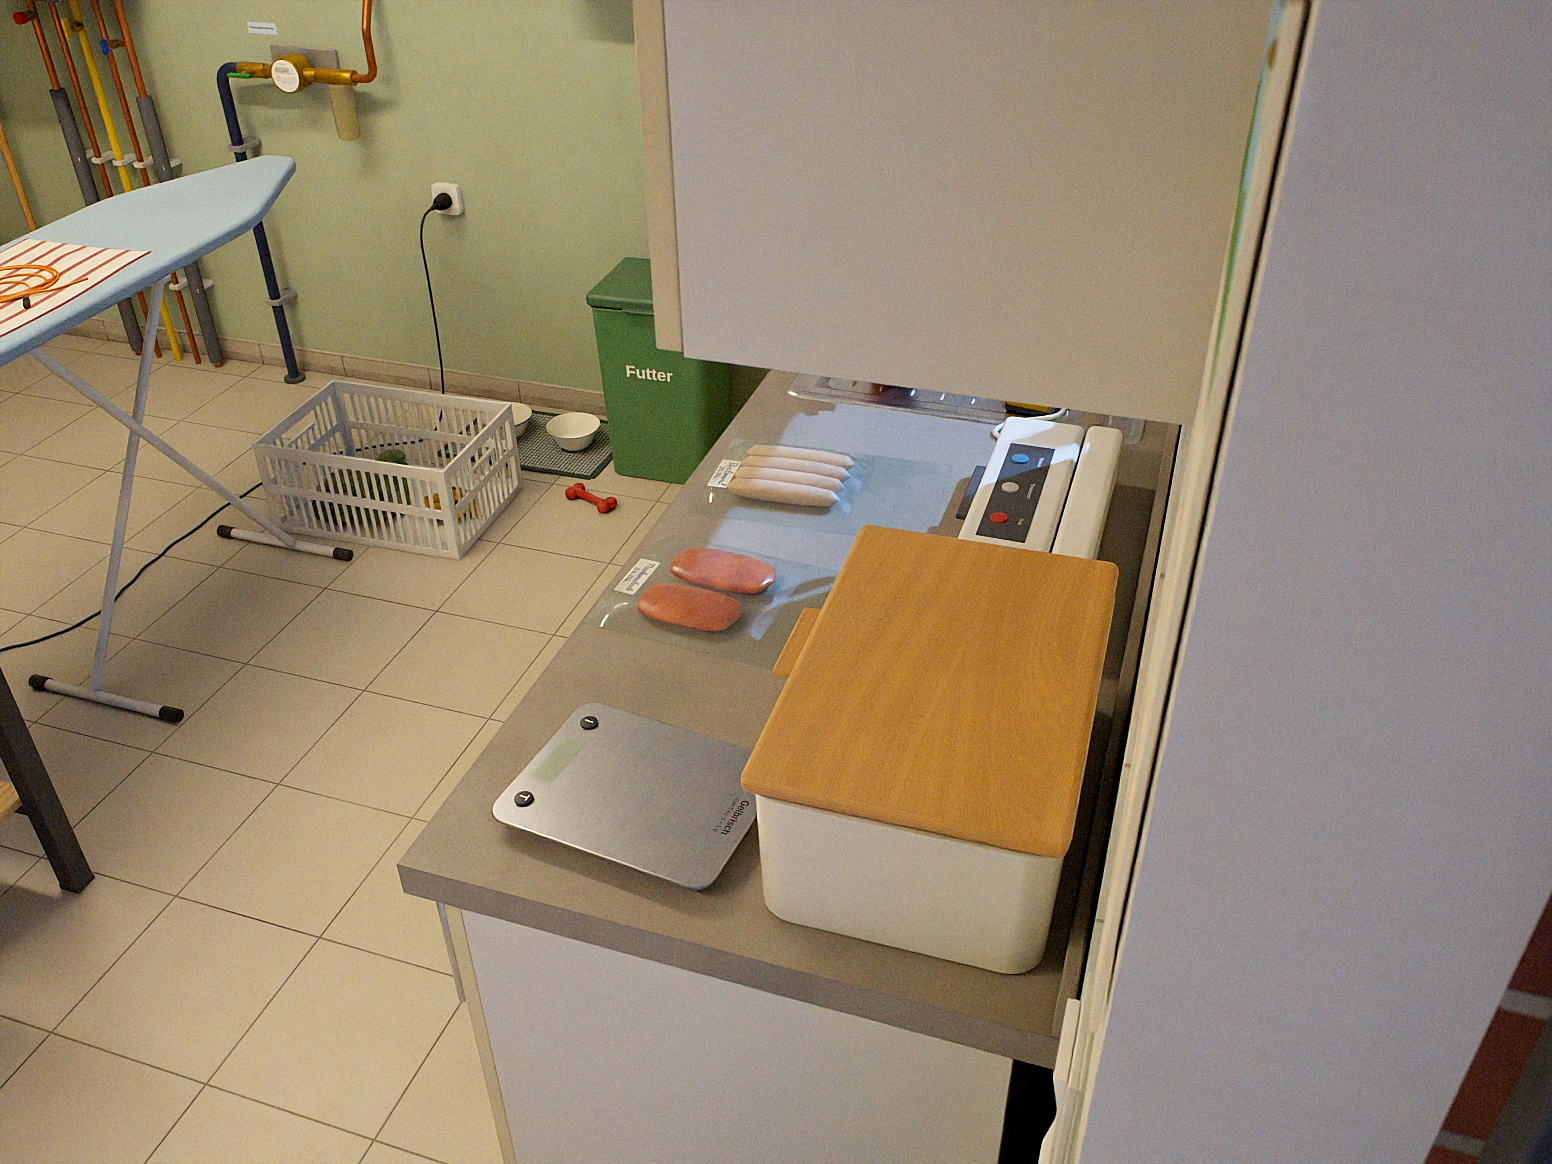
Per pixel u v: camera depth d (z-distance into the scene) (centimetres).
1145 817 50.9
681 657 142.9
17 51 380.3
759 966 110.0
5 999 218.0
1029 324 71.4
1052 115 65.0
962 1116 112.3
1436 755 41.0
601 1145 134.8
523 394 388.1
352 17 340.1
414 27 336.0
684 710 135.7
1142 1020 51.9
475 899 118.0
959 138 67.1
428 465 355.1
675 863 115.8
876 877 105.5
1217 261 66.3
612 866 118.3
